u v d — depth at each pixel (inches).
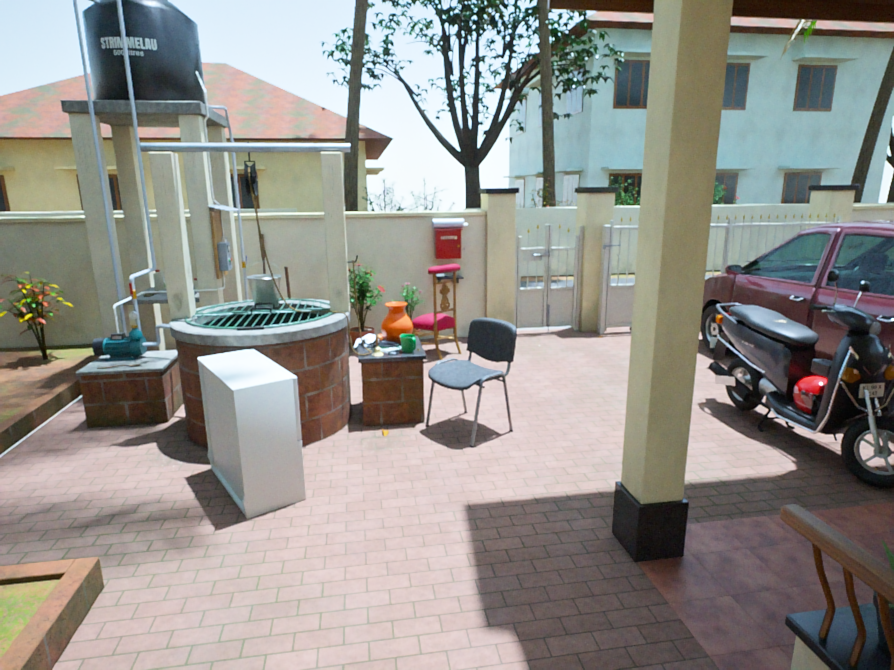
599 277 284.07
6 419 166.50
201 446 160.81
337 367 167.46
